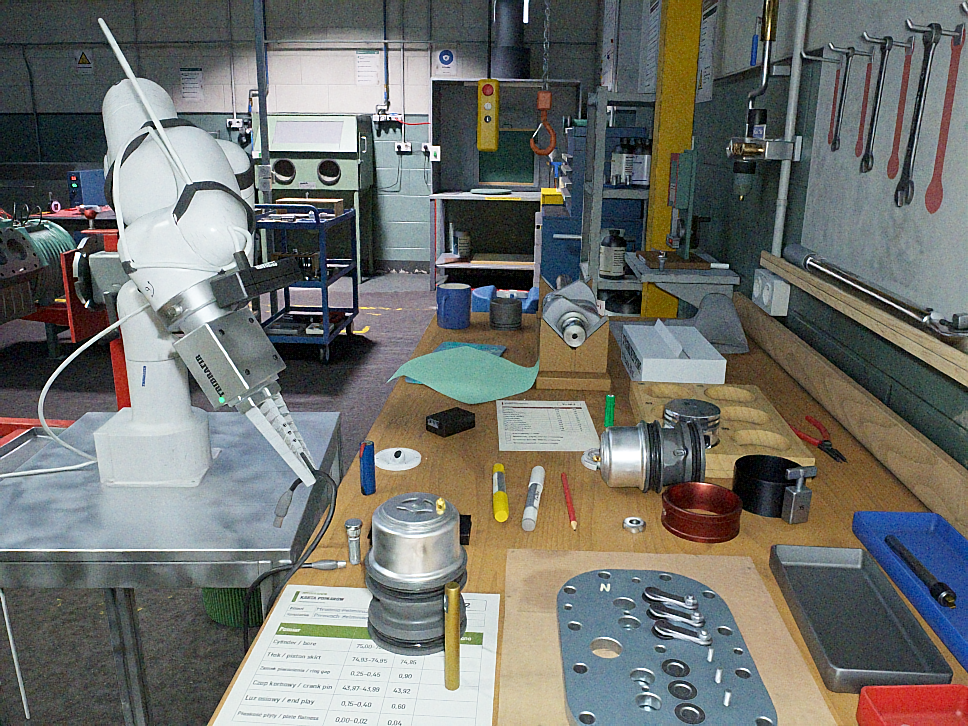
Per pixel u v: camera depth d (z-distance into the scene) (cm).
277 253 484.4
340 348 488.4
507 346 161.5
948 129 91.8
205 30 697.1
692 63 214.6
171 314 71.6
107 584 90.7
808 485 98.9
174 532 93.6
